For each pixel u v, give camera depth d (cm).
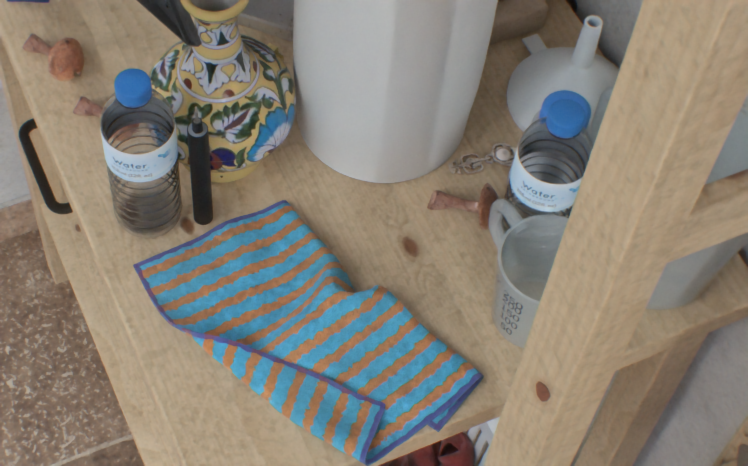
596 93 120.8
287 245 116.3
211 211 116.8
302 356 110.2
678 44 56.8
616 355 79.4
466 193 120.1
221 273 115.1
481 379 111.0
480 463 170.2
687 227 72.4
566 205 108.5
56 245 191.4
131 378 181.6
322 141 118.5
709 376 132.8
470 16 103.9
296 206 119.1
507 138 123.1
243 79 111.2
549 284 77.8
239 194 119.5
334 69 108.9
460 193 120.1
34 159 130.2
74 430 201.3
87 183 119.7
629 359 114.2
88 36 127.7
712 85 57.3
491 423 164.6
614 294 71.7
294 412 108.5
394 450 109.2
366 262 116.5
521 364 86.2
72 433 201.1
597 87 120.8
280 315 113.2
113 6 129.5
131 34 127.9
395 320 112.5
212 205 116.6
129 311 113.7
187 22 106.6
